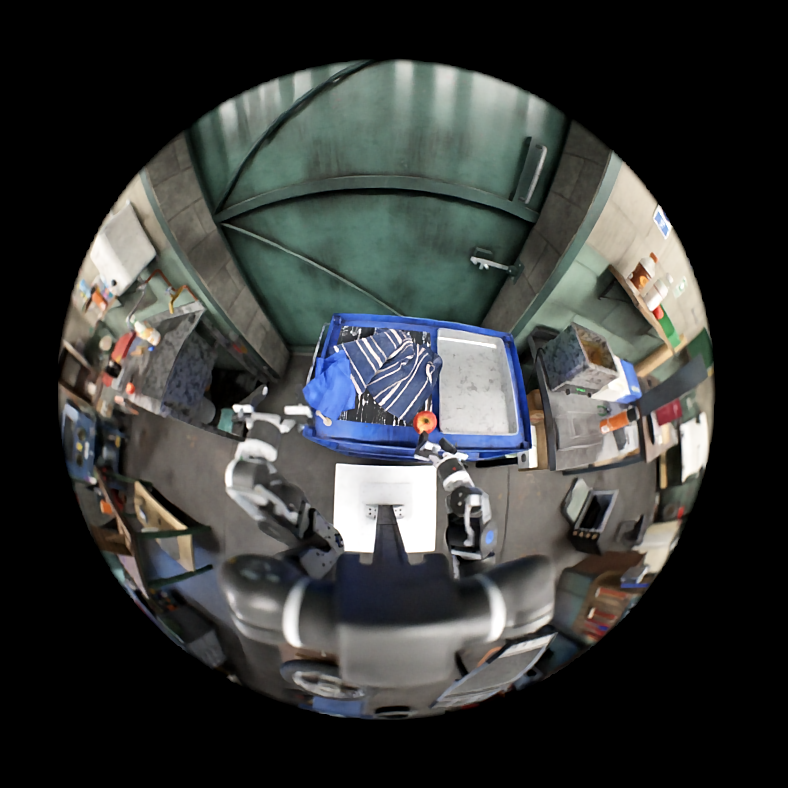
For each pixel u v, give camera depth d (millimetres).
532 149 172
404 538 707
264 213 543
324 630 79
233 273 739
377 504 760
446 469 379
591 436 551
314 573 199
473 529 297
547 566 109
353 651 56
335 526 721
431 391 607
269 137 206
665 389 305
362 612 89
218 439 1280
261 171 343
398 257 810
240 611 68
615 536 772
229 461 1219
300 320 1275
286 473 1225
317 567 216
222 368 1403
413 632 68
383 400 601
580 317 567
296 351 1575
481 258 698
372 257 820
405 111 176
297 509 273
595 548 611
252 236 616
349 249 779
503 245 634
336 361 624
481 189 432
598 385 510
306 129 219
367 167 412
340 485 796
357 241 730
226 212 447
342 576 148
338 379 600
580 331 503
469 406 603
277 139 226
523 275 623
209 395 1233
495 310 908
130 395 489
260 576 115
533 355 731
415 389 611
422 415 532
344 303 1110
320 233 690
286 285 978
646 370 519
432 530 720
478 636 69
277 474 279
